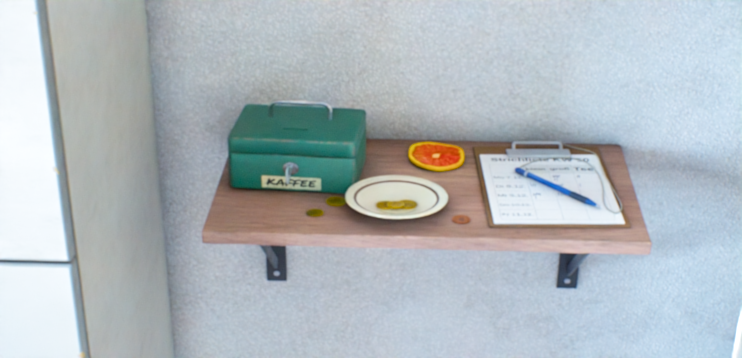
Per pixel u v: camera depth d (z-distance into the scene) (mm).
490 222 1537
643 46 1682
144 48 1668
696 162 1766
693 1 1647
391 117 1750
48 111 1260
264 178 1607
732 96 1713
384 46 1697
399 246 1517
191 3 1678
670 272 1859
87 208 1402
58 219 1324
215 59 1717
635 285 1873
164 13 1686
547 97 1725
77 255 1370
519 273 1871
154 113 1762
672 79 1704
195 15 1686
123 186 1574
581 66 1700
